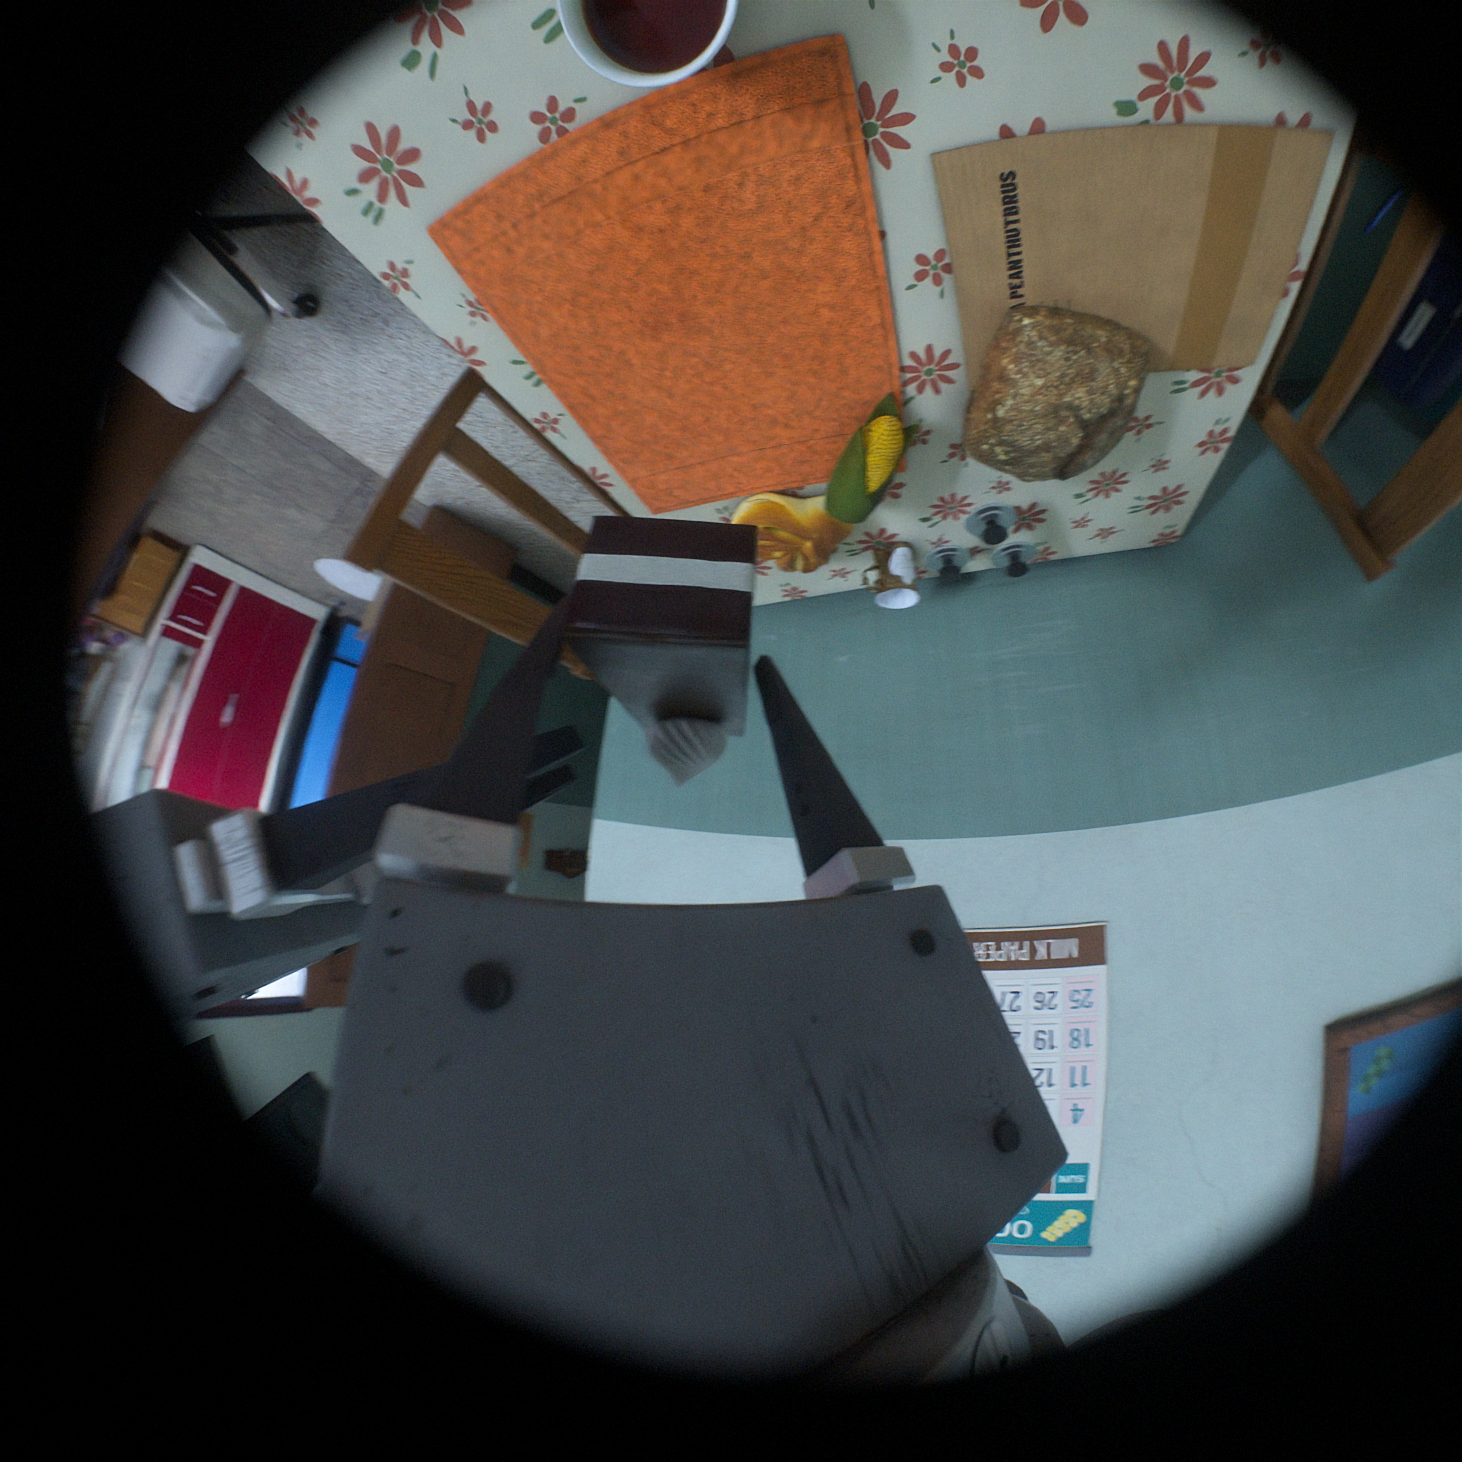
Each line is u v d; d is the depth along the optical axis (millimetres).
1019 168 182
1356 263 280
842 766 621
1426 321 228
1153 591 550
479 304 256
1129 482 444
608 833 712
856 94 154
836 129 172
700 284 269
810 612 745
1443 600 337
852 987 65
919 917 86
